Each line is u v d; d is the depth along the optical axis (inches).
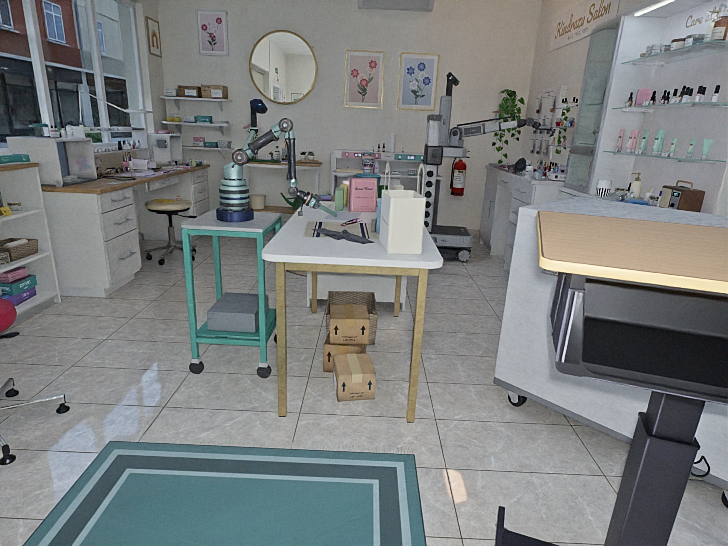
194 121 199.64
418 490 63.04
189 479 63.10
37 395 80.57
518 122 159.72
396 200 67.50
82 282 123.75
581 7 151.59
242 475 64.25
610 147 115.99
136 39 180.99
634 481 42.15
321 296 124.50
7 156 102.85
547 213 43.94
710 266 27.75
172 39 195.03
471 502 61.64
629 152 109.12
